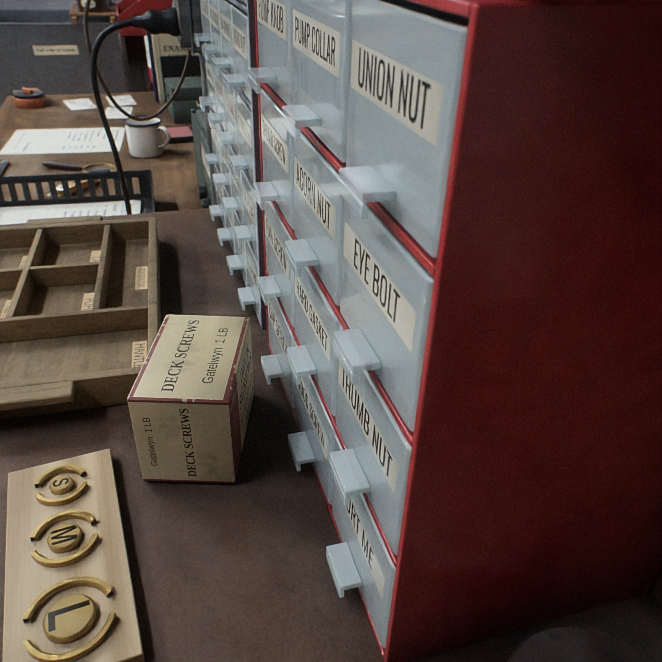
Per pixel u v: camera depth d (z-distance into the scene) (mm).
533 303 211
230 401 383
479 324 209
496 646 329
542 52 164
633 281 219
